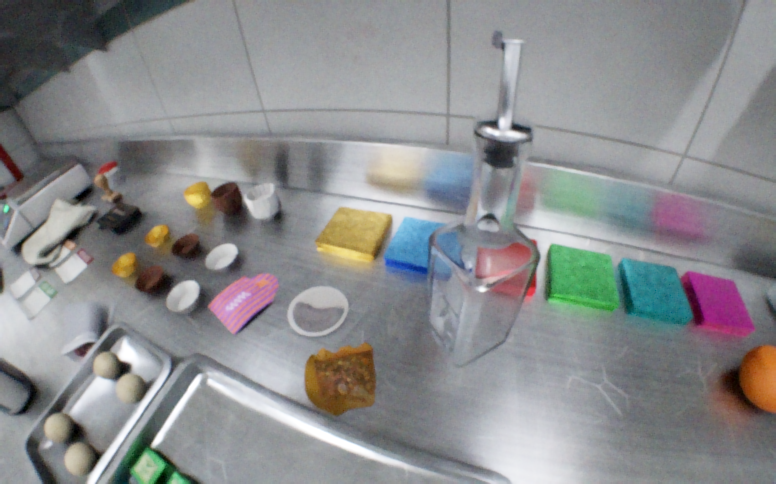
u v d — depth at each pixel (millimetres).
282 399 224
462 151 364
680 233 308
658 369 229
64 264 417
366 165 427
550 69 274
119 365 258
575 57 255
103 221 486
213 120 495
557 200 355
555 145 329
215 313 326
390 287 342
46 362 266
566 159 335
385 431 227
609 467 178
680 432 182
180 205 519
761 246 259
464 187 395
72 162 591
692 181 278
